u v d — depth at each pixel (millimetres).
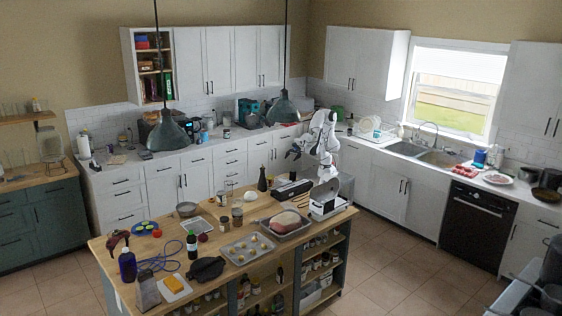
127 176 3722
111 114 4033
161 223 2744
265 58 4749
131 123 4199
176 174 4071
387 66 4261
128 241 2460
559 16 3229
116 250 2437
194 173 4229
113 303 2481
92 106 3884
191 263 2332
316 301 3122
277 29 4724
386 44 4216
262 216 2864
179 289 2077
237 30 4354
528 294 2139
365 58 4476
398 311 3198
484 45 3723
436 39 4078
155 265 2307
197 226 2678
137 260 2348
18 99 3458
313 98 5761
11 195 3256
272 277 2834
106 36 3778
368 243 4105
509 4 3493
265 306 2951
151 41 4072
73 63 3660
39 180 3343
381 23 4566
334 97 5426
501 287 3498
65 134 3805
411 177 4015
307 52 5630
